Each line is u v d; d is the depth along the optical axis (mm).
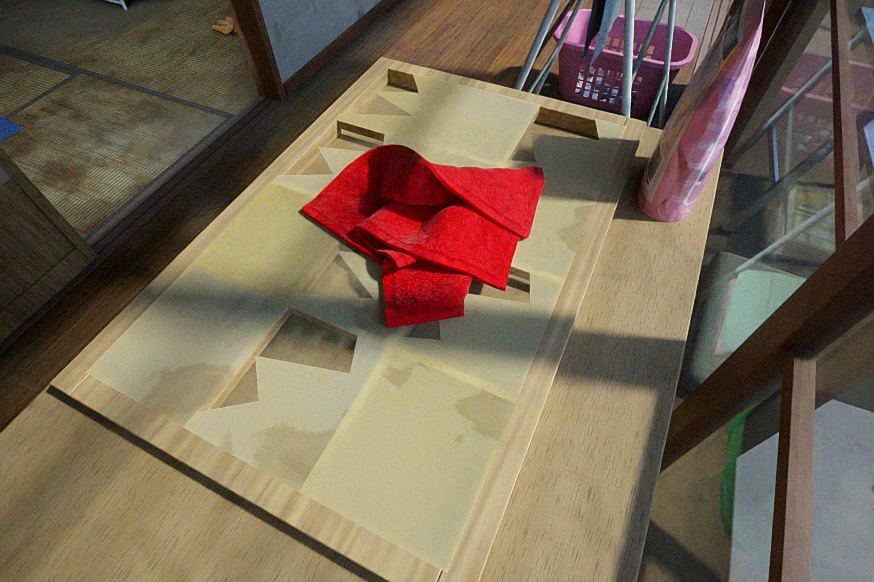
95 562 357
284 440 386
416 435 386
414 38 2245
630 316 478
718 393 463
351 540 343
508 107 647
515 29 2281
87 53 2225
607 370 444
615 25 1846
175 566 355
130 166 1738
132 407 404
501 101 655
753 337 430
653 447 401
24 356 1282
